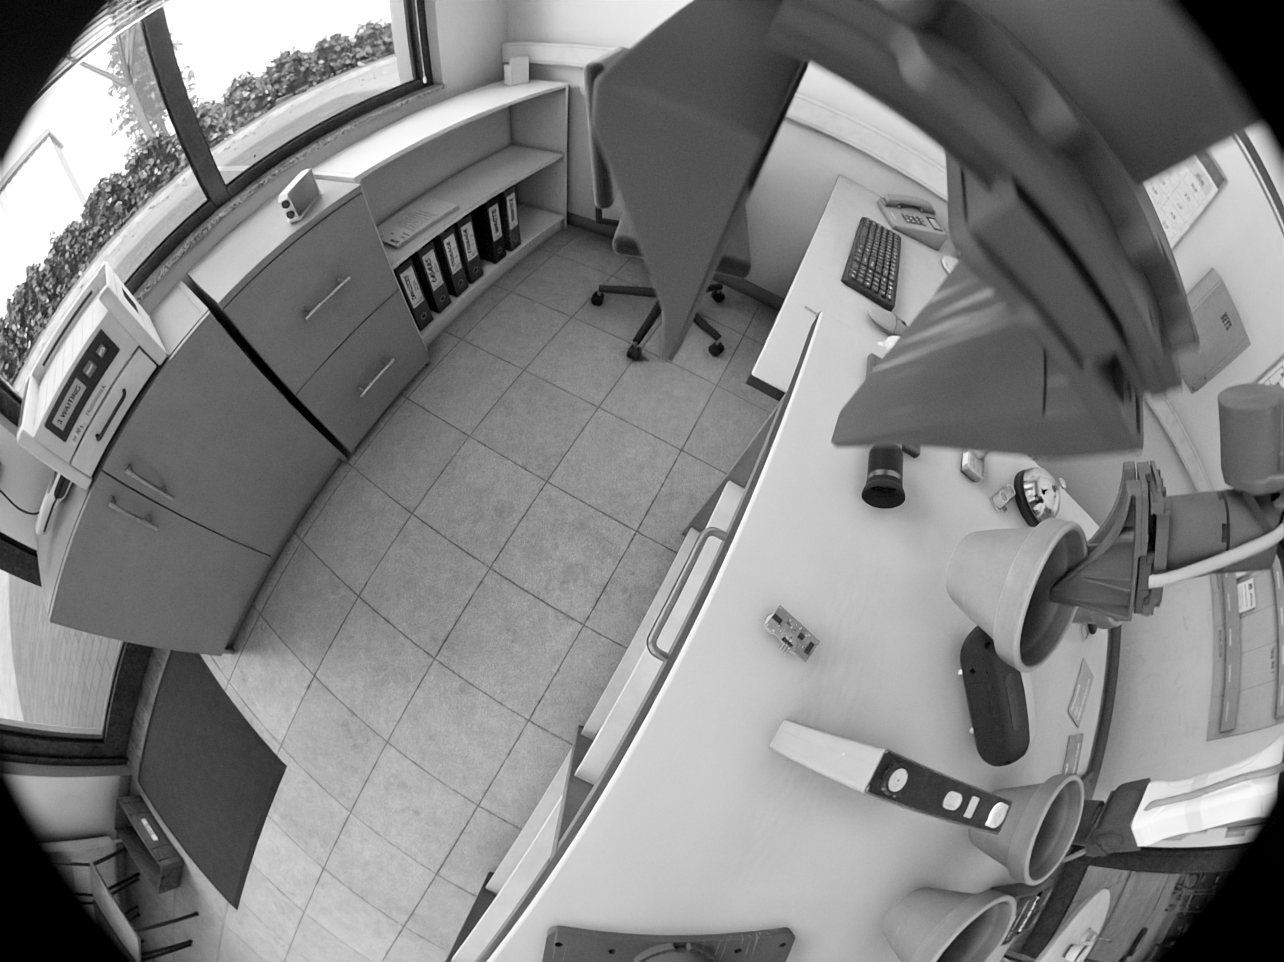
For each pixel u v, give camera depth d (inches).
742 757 9.59
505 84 44.22
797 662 10.94
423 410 52.64
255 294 23.40
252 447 30.20
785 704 10.36
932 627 11.77
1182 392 25.05
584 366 58.83
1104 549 6.05
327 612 39.29
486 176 52.27
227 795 23.11
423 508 46.96
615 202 65.59
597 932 6.49
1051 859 4.53
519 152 57.09
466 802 33.01
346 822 28.01
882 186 41.54
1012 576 7.33
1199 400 22.23
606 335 61.90
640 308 65.38
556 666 41.62
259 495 33.15
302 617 38.21
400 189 44.81
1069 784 5.99
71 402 7.86
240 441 28.31
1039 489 13.48
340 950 16.16
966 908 4.42
